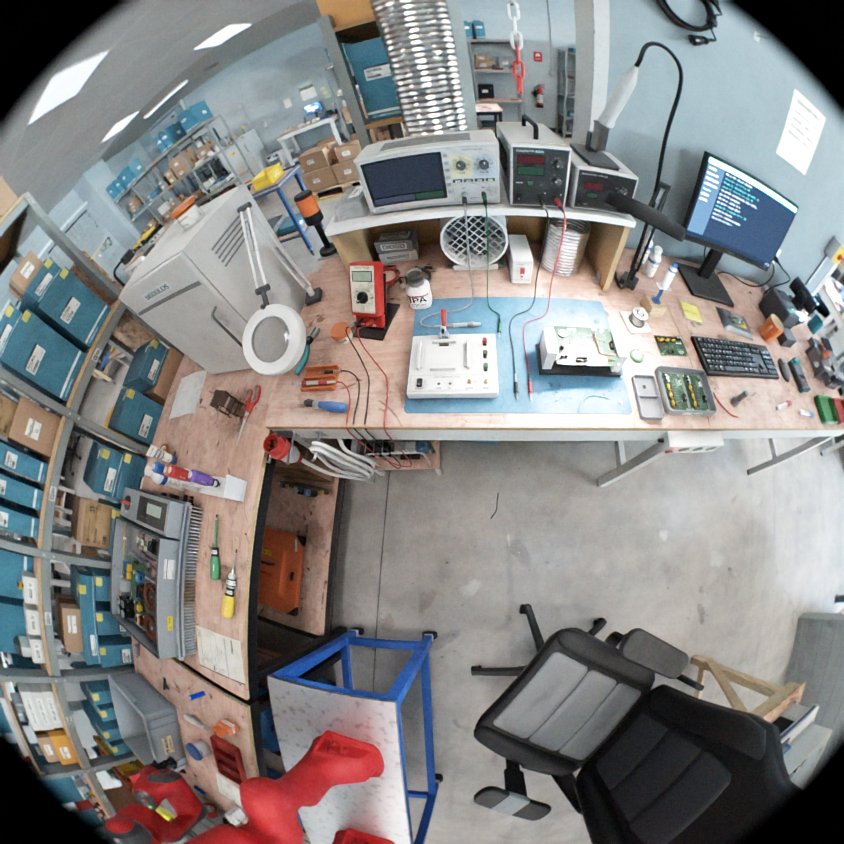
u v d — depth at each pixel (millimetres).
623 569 1150
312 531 1288
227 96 2349
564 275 791
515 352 712
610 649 634
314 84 2645
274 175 1712
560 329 639
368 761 433
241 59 1662
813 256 348
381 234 872
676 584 1041
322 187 2930
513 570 1263
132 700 361
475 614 1212
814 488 866
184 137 1941
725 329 629
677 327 663
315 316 889
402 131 1095
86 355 590
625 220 500
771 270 574
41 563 323
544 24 1301
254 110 2870
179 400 965
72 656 719
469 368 677
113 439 738
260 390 873
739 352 571
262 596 1170
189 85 1532
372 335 803
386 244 856
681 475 1242
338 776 369
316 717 531
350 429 742
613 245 613
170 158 3175
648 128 383
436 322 787
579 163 427
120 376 2680
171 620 535
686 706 334
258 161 3767
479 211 571
